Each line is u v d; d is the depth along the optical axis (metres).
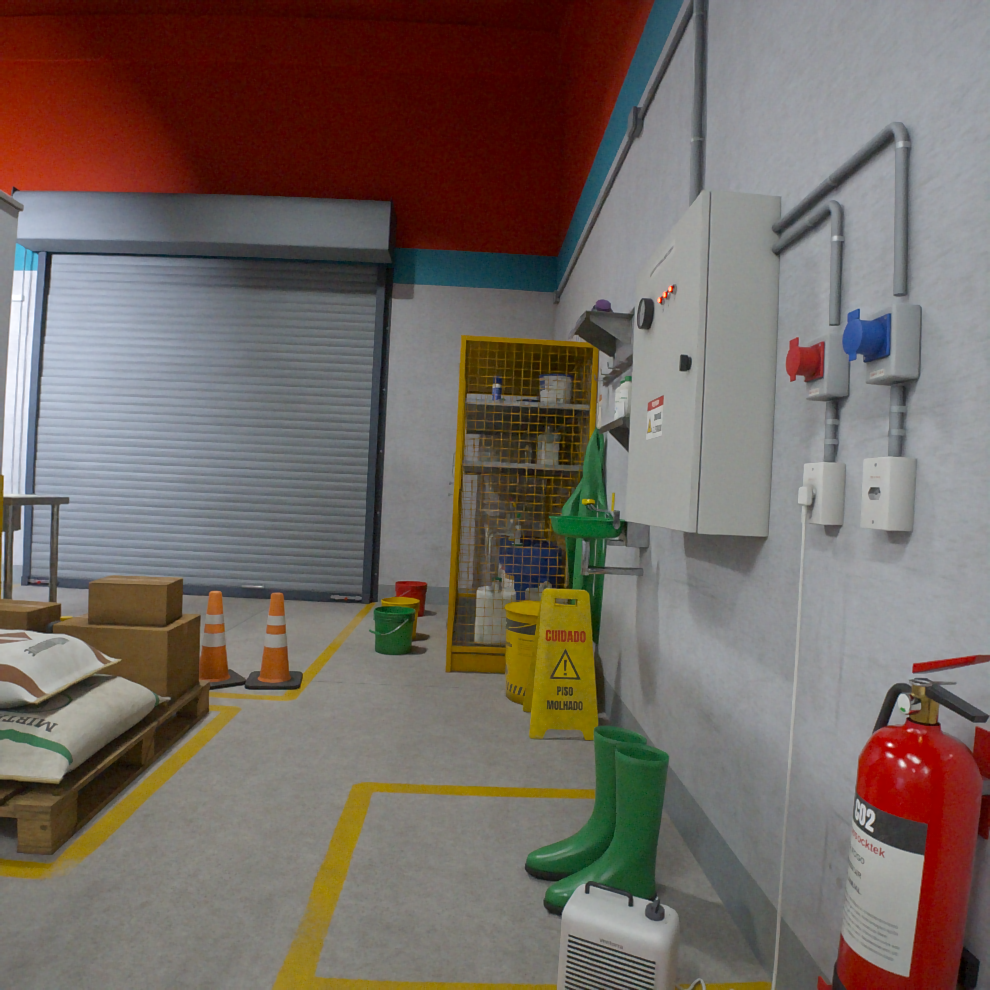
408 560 5.900
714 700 1.778
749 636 1.581
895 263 1.029
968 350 0.893
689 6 2.153
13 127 5.713
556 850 1.725
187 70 5.762
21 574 5.780
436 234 5.864
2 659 1.859
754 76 1.660
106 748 2.047
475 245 5.878
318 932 1.448
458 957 1.393
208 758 2.357
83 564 5.709
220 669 3.237
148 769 2.227
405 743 2.623
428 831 1.937
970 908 0.820
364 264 5.846
